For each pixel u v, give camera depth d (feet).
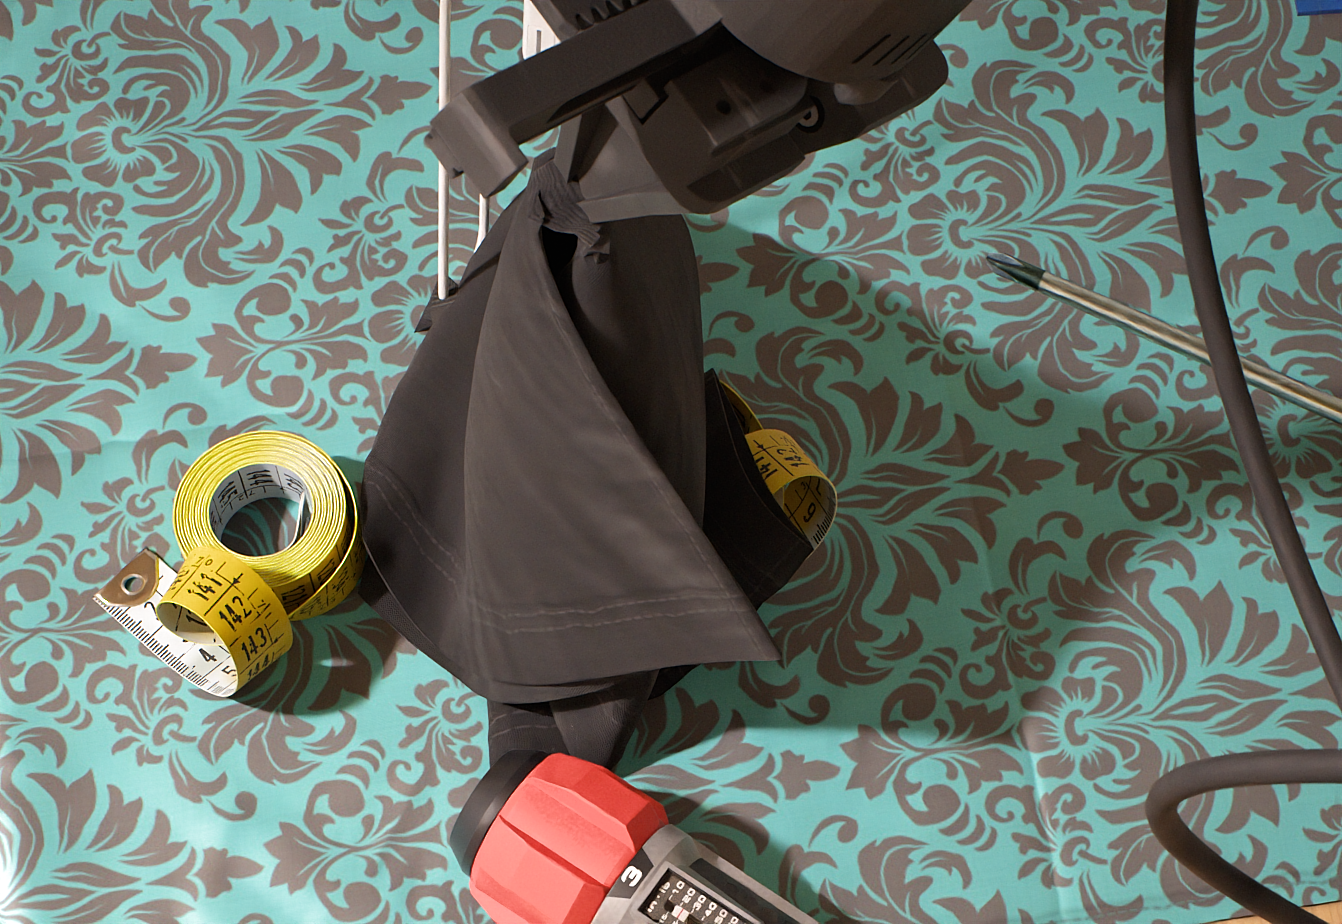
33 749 2.796
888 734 2.776
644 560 2.547
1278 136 2.952
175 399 2.903
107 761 2.795
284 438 2.814
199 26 3.032
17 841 2.765
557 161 2.292
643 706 2.724
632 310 2.384
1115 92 2.973
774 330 2.902
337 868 2.755
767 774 2.768
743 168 2.087
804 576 2.826
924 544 2.832
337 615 2.830
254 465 2.809
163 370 2.914
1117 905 2.720
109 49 3.027
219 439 2.888
